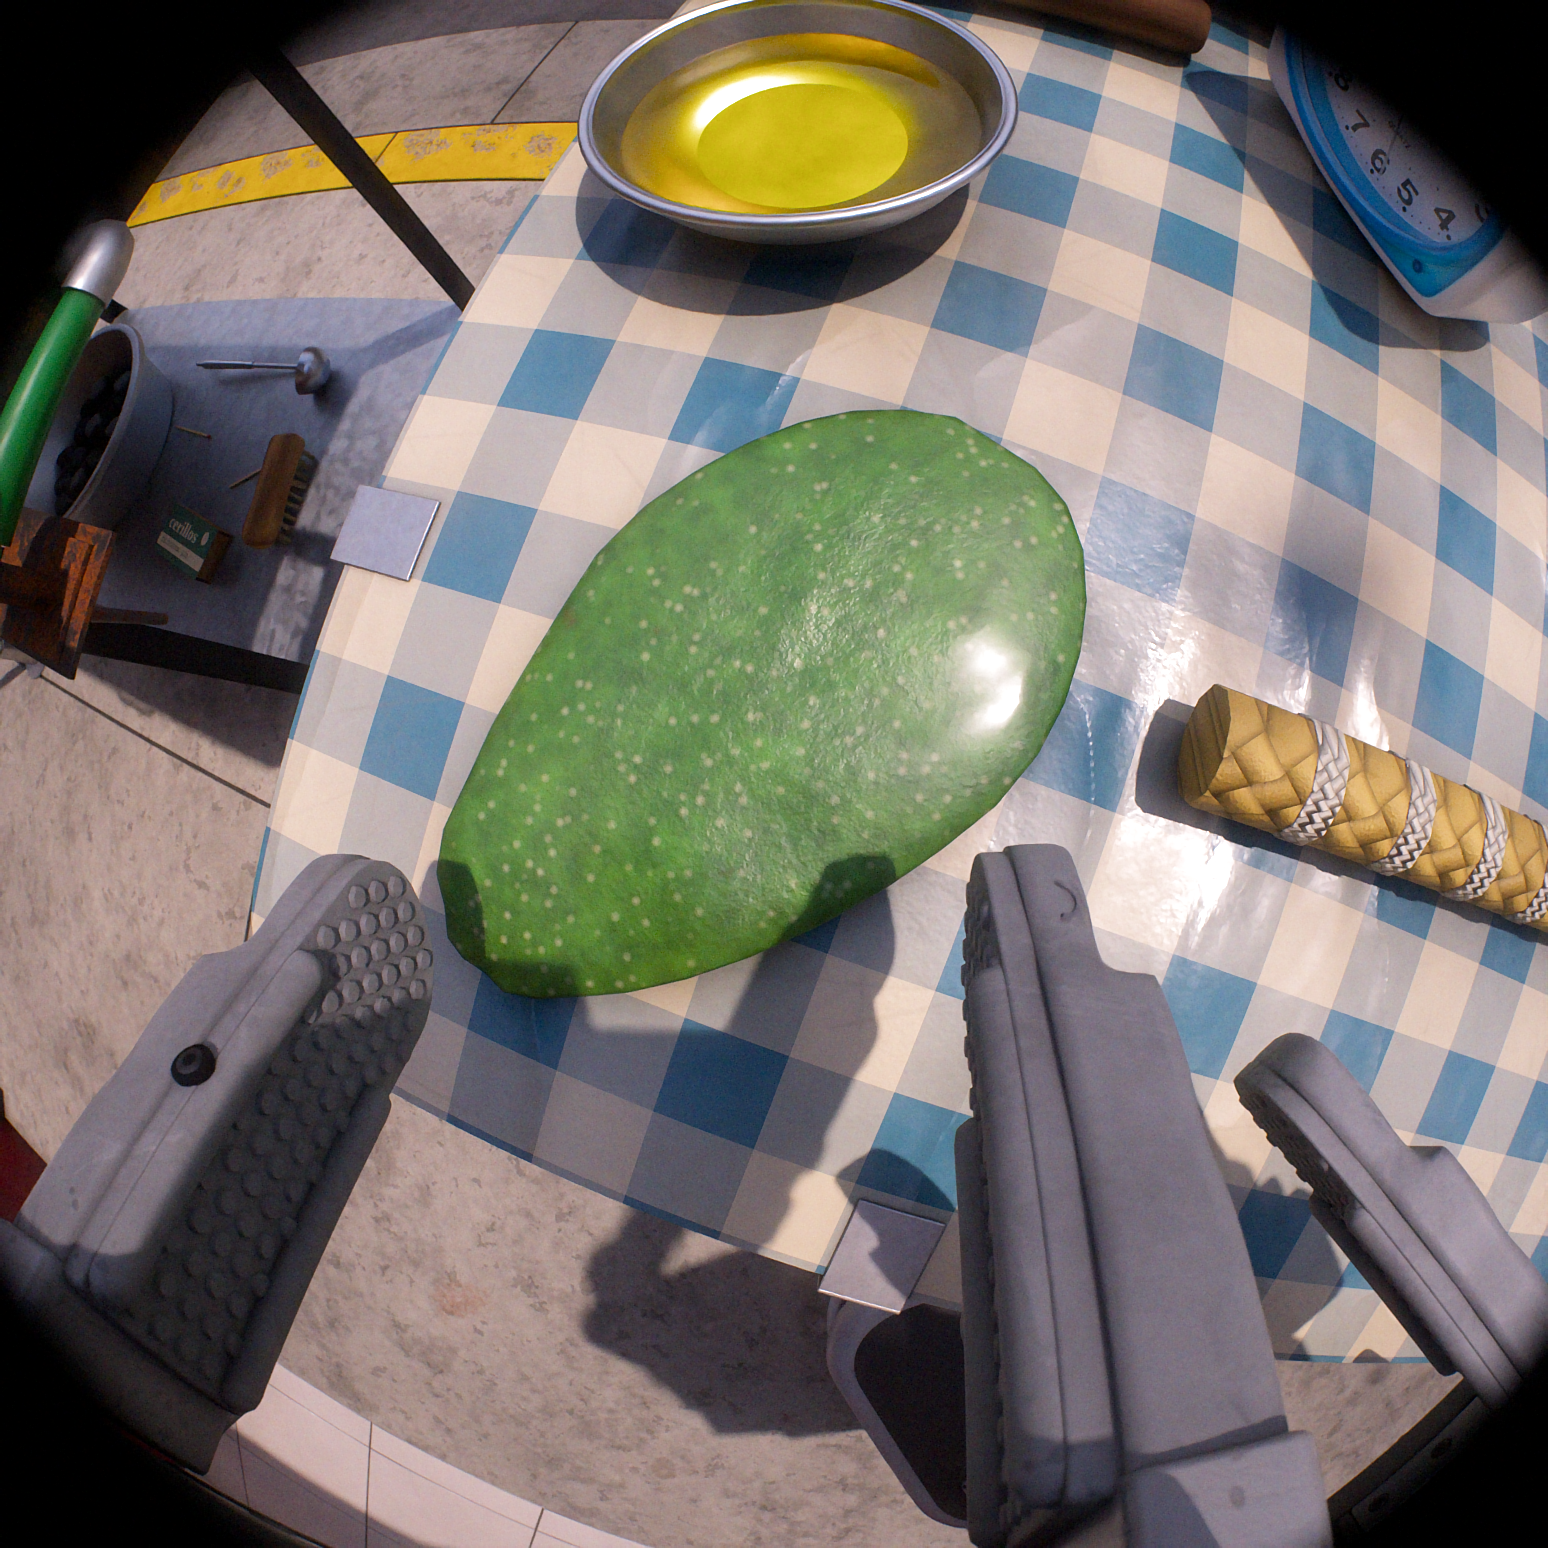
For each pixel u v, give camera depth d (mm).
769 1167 163
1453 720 149
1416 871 132
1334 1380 873
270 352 781
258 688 1012
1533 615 146
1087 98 155
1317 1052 90
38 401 237
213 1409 51
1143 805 157
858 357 161
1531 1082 146
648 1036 165
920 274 160
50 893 1068
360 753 171
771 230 138
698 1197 165
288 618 772
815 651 153
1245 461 154
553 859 157
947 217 159
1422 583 149
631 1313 967
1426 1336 79
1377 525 150
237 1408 51
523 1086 168
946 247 159
